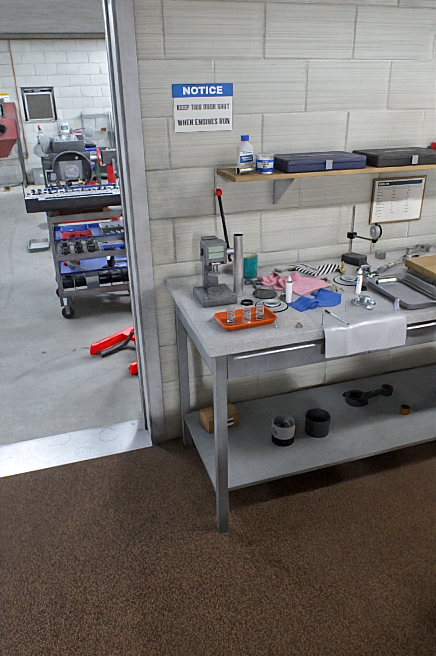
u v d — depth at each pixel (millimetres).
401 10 2056
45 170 5391
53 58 9352
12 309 4214
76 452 2528
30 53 9207
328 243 2415
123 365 3326
